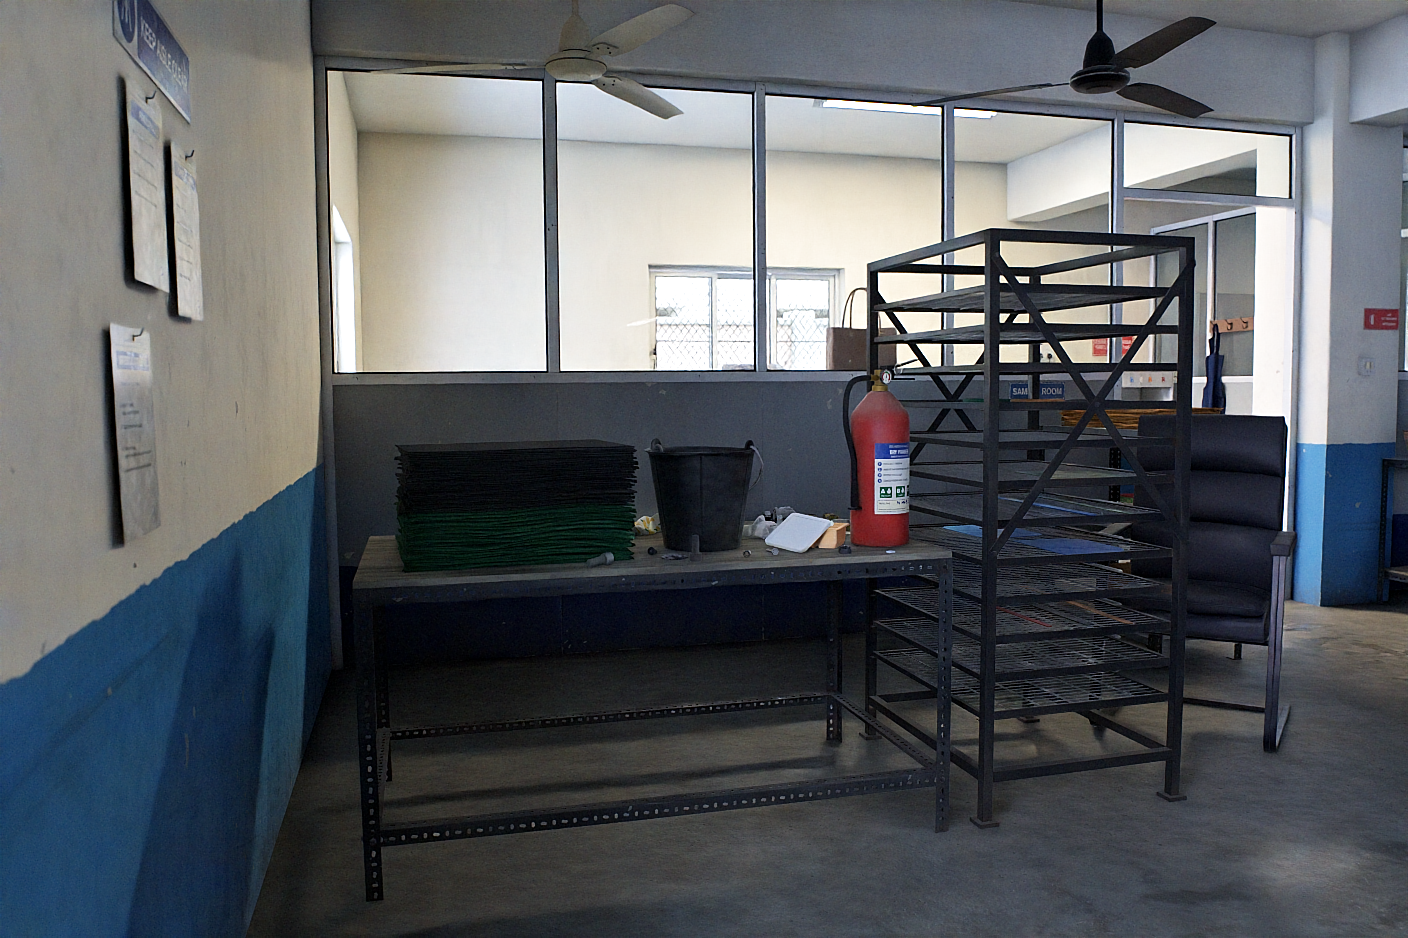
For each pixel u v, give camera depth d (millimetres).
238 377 2445
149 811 1548
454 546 2566
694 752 3477
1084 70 3702
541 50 4495
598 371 4761
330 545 4497
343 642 4542
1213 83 5355
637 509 4830
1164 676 4306
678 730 3706
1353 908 2333
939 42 4954
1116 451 5371
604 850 2729
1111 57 3707
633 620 4862
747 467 2818
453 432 4599
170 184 1800
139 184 1538
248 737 2422
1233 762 3294
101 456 1380
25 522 1104
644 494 4834
